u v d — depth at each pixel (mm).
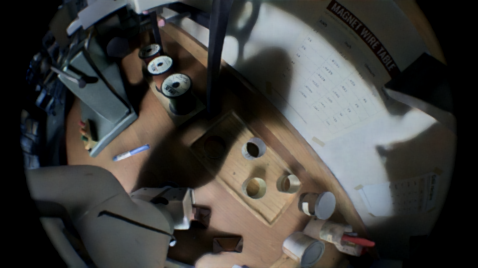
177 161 299
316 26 140
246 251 248
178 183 280
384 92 111
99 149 224
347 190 300
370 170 201
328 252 271
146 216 83
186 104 308
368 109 152
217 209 280
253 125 384
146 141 293
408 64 51
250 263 233
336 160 285
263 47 250
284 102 313
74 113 224
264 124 398
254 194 308
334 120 229
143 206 94
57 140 541
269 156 354
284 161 346
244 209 293
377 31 68
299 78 237
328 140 271
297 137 322
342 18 98
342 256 263
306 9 130
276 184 325
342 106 196
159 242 69
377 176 186
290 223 300
